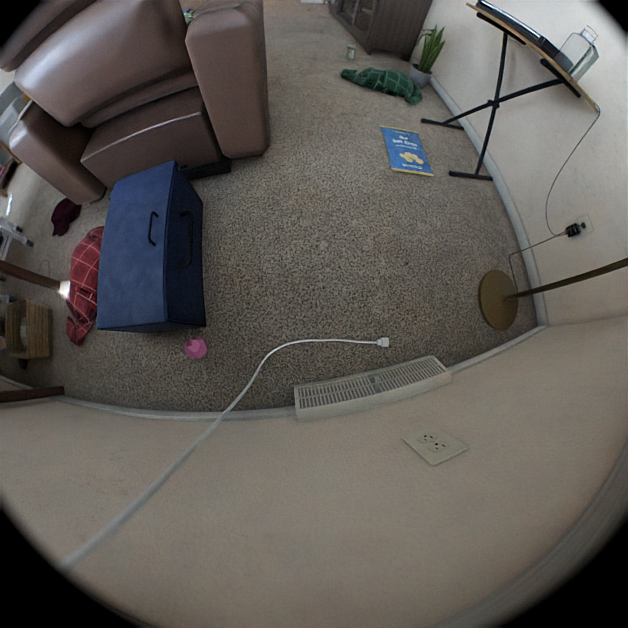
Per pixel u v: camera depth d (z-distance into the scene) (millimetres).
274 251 740
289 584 73
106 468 198
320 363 670
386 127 923
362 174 845
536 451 153
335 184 822
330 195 808
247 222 757
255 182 797
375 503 186
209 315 674
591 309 472
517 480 127
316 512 184
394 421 425
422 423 379
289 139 862
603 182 337
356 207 805
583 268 509
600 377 185
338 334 696
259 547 122
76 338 550
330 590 65
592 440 93
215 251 723
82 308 546
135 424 445
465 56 740
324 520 168
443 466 222
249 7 265
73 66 158
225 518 165
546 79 382
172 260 498
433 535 108
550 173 585
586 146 358
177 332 649
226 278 706
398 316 724
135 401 570
